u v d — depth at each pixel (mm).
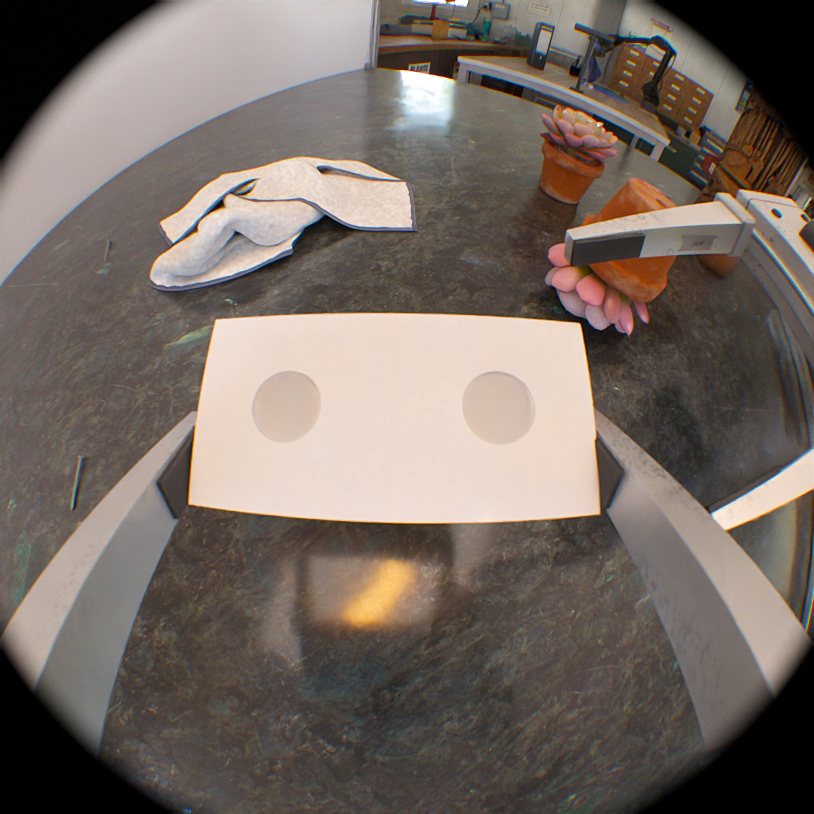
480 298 255
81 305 228
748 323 308
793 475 53
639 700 129
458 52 1185
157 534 64
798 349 294
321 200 264
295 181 265
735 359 269
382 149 370
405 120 436
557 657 147
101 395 192
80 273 248
